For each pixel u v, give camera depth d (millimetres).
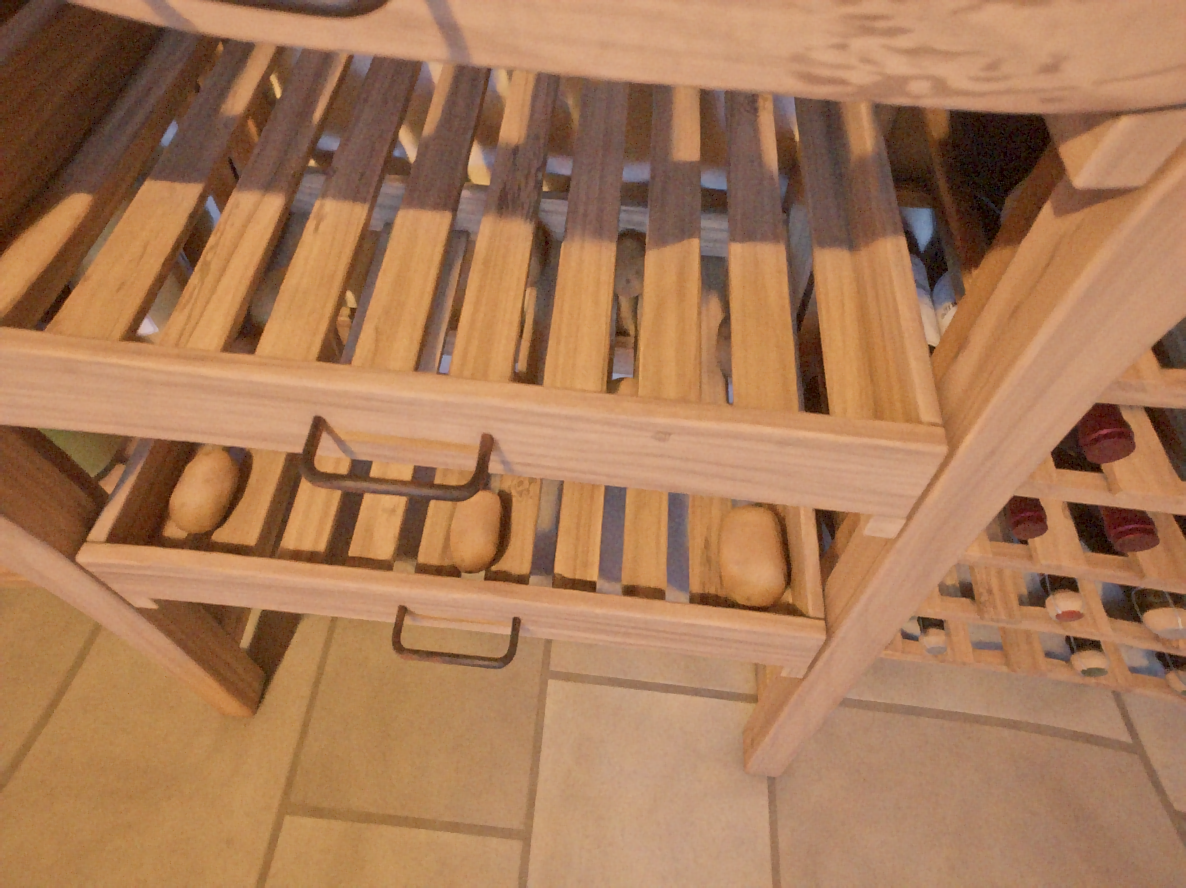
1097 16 211
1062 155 258
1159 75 223
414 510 993
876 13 212
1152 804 844
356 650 893
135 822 799
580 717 860
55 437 757
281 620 910
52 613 911
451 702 865
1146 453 593
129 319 449
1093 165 245
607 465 398
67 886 777
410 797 811
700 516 642
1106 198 266
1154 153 242
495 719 856
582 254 490
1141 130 236
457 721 854
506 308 463
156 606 623
